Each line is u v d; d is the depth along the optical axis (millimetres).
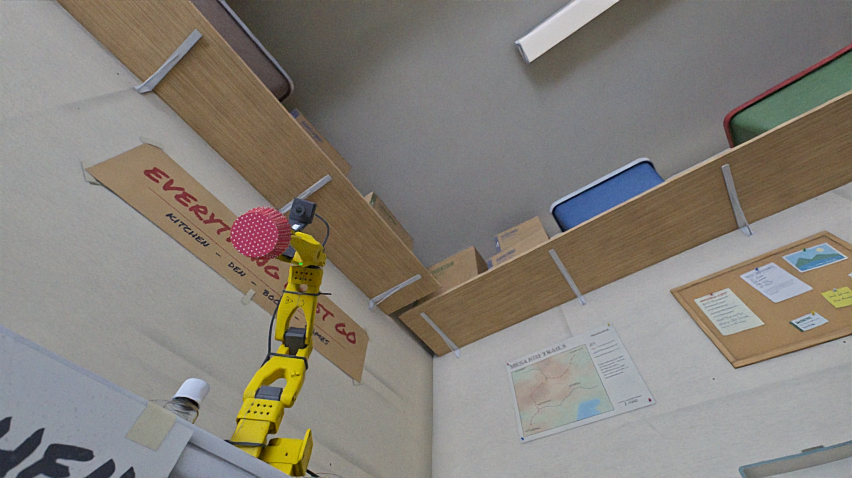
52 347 853
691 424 1323
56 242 958
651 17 1817
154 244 1171
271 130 1553
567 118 2101
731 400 1306
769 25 1827
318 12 1842
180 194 1345
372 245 1875
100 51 1368
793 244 1551
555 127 2132
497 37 1882
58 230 975
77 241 998
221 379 1140
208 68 1423
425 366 2243
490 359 2089
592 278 1956
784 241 1597
